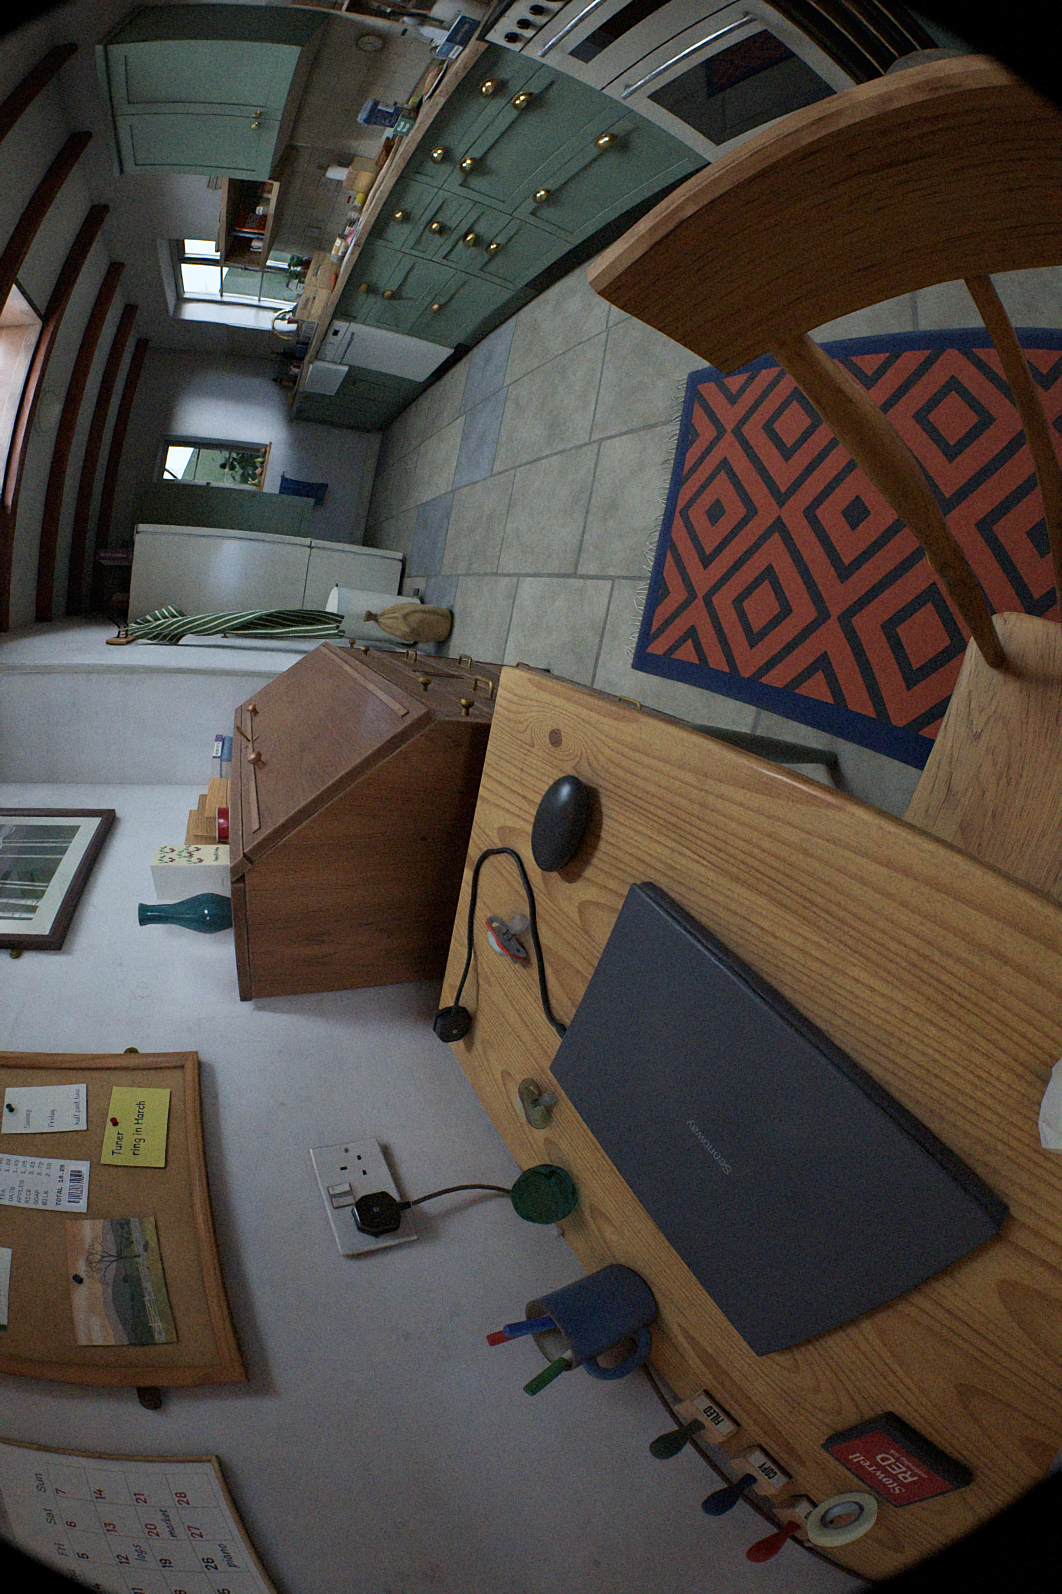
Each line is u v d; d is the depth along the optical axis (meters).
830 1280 0.164
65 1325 0.197
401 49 0.468
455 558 2.535
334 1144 0.526
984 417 0.476
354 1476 0.155
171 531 2.531
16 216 0.587
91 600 3.468
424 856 0.752
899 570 0.712
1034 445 0.112
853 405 0.158
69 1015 0.575
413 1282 0.374
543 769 0.501
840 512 0.802
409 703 0.716
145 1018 0.626
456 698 0.867
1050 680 0.270
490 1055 0.590
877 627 0.769
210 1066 0.587
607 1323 0.276
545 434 1.766
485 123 0.673
